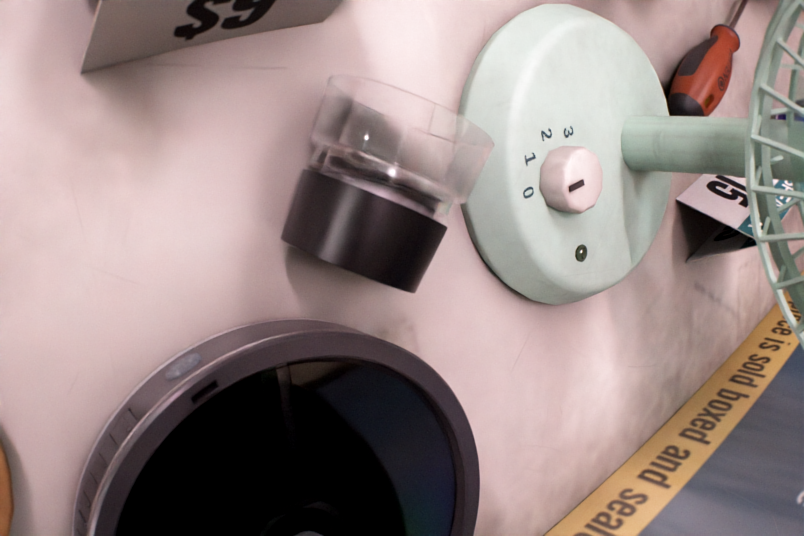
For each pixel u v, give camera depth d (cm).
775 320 41.5
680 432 34.2
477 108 22.7
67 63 15.5
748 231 30.3
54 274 16.2
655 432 34.9
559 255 24.3
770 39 16.0
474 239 24.4
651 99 26.7
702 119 23.2
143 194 17.4
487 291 25.5
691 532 27.3
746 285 39.7
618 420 32.4
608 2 27.8
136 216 17.4
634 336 32.1
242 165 19.1
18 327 15.7
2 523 14.5
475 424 26.2
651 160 24.8
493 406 26.6
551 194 22.9
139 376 18.0
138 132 17.1
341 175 17.9
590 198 23.1
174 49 17.2
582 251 24.8
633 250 27.1
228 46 18.2
